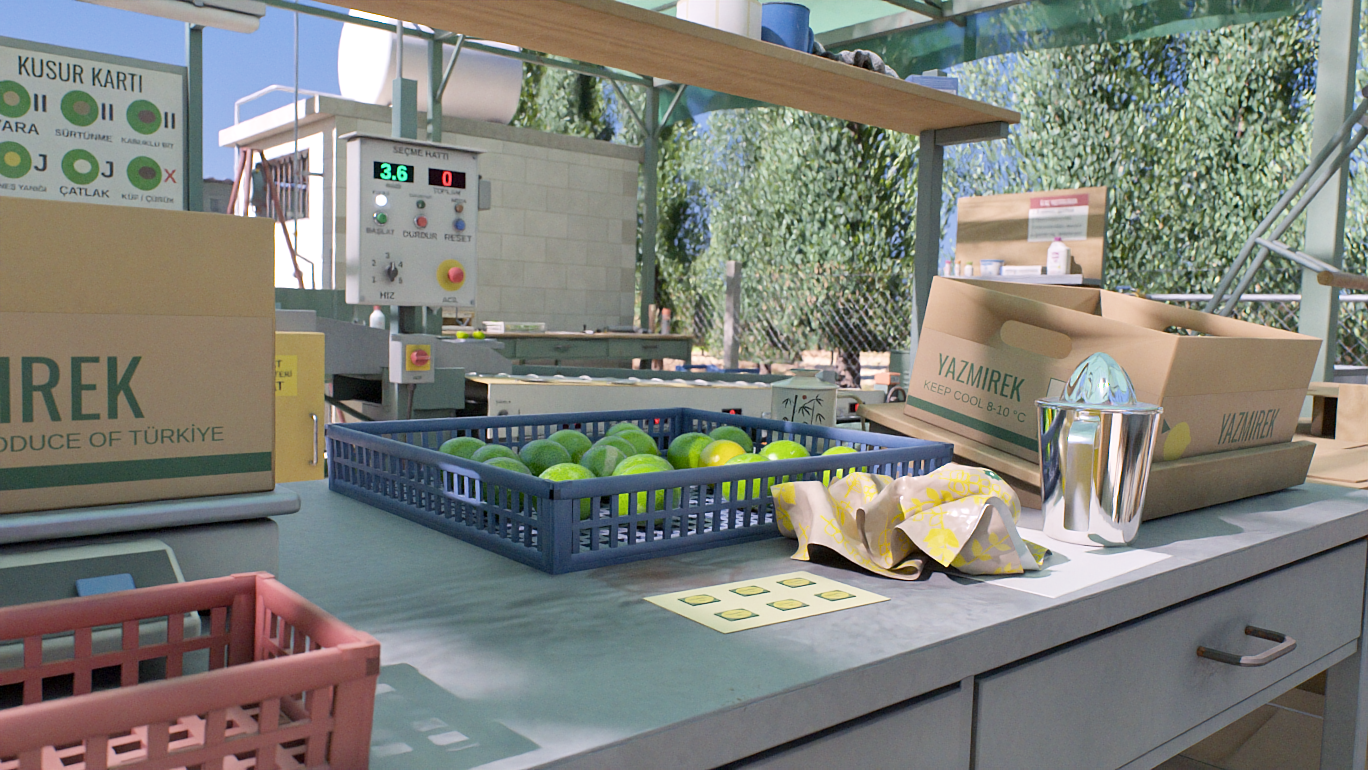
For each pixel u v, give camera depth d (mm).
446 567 774
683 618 662
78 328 565
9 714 332
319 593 694
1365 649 1256
